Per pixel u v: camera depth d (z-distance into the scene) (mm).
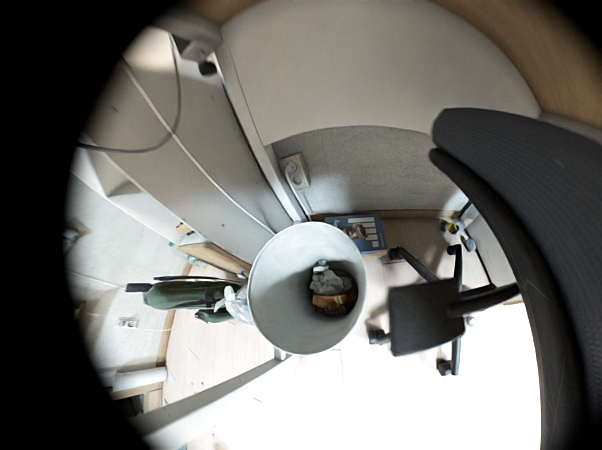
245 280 345
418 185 412
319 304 261
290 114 127
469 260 426
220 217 135
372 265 430
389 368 207
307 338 128
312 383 158
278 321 135
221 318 147
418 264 333
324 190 401
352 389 158
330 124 169
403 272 412
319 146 259
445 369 153
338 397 135
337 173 349
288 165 244
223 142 94
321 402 114
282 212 418
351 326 116
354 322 119
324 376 181
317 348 95
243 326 223
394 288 52
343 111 148
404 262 436
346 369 205
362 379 184
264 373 77
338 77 85
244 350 163
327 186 388
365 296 132
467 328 249
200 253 120
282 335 108
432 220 576
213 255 134
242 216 206
